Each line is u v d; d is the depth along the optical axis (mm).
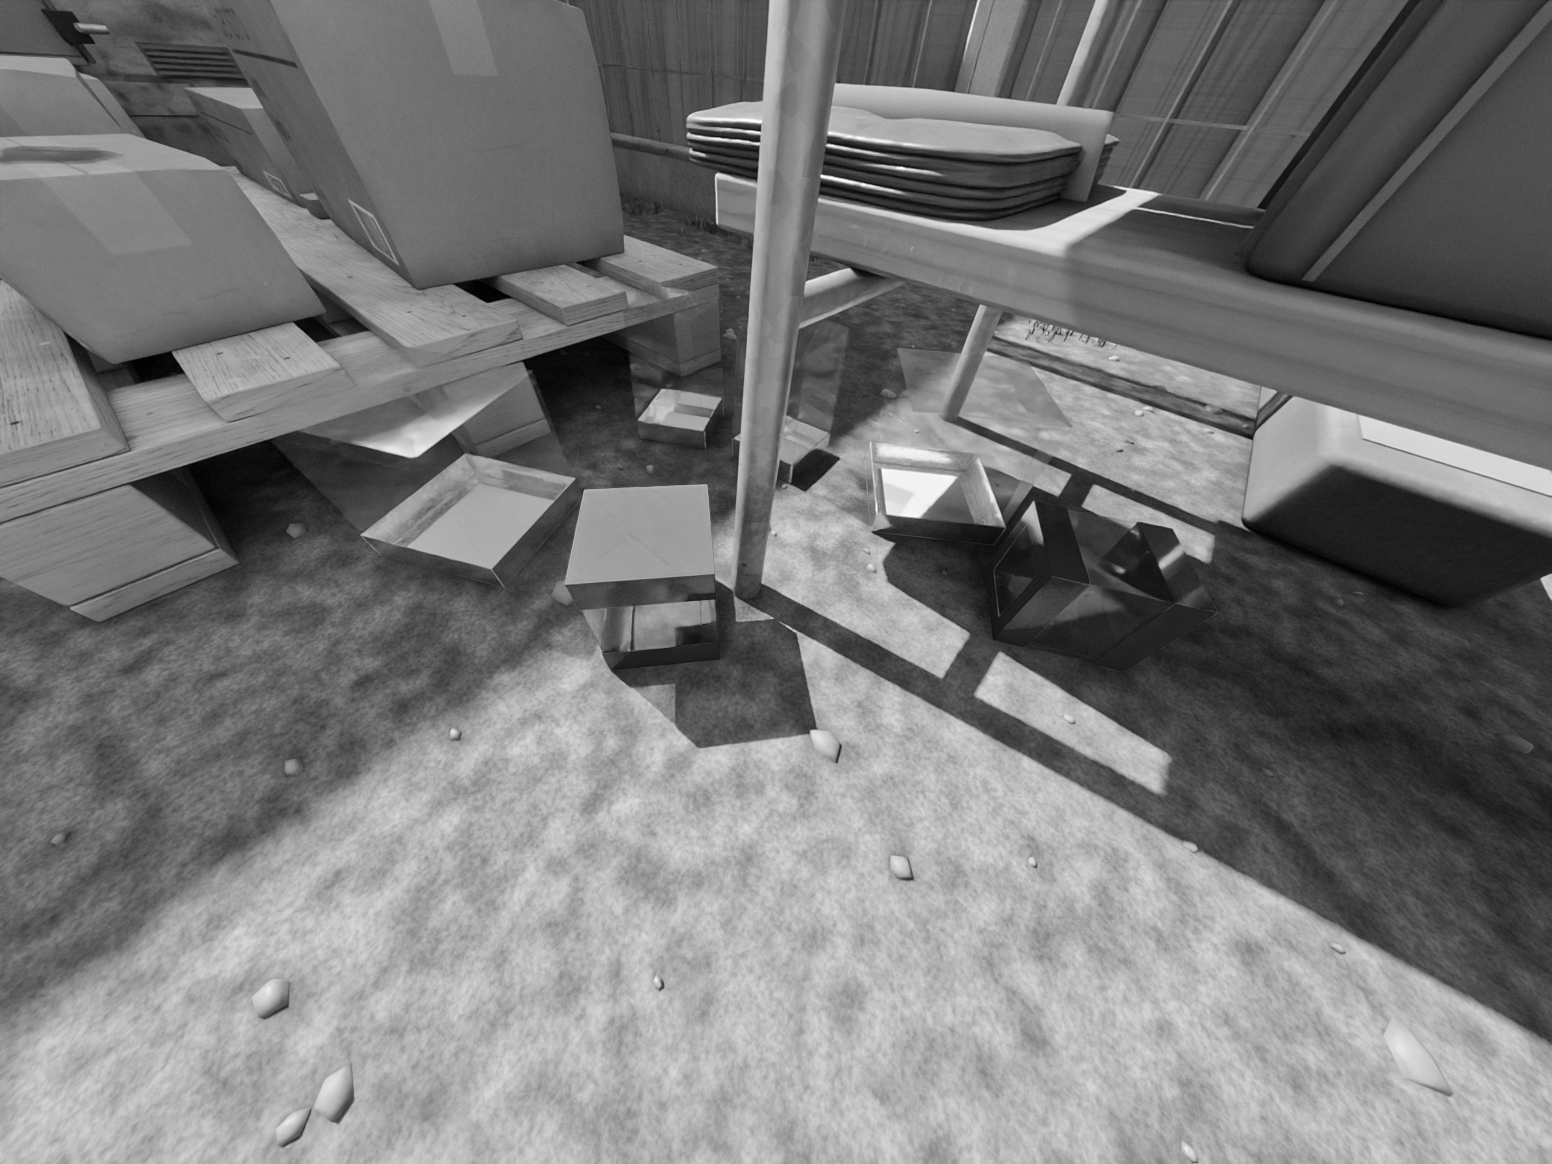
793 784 319
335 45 394
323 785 302
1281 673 406
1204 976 261
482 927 258
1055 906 280
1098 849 303
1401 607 471
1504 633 454
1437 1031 251
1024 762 339
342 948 248
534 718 340
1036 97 843
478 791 305
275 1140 204
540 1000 239
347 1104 212
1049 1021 245
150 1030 224
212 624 378
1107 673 396
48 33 822
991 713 364
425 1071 220
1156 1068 235
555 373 708
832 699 364
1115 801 324
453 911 262
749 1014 240
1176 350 205
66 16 814
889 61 951
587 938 257
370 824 288
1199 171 771
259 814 288
